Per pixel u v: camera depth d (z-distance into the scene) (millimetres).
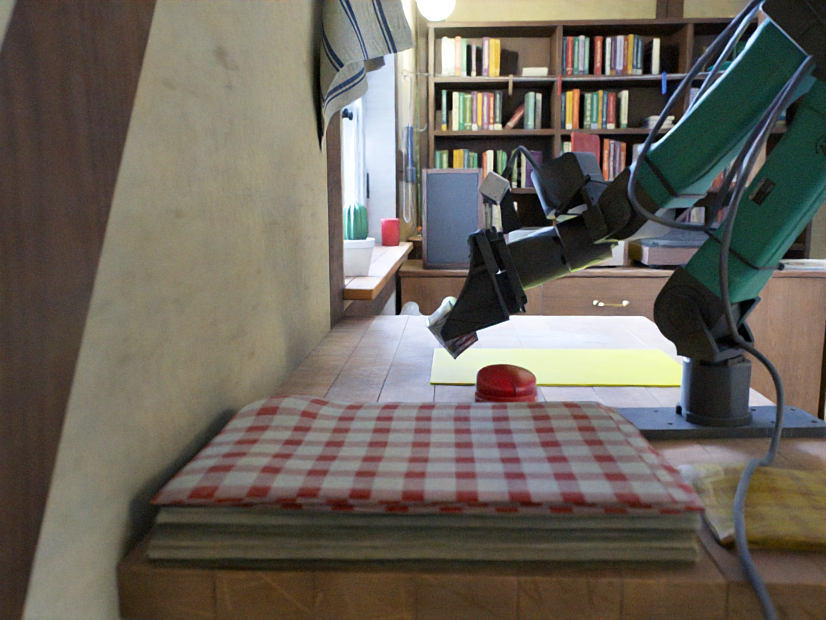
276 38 865
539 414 625
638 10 3933
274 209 858
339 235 1332
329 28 1076
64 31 394
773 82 621
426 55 4027
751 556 467
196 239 600
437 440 568
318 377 927
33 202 366
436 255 2608
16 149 351
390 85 2512
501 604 447
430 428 597
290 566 457
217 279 653
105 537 444
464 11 3982
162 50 528
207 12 624
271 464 511
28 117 361
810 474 580
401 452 542
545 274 803
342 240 1367
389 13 1112
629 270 2531
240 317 724
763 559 463
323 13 1100
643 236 751
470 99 3789
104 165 440
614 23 3660
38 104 370
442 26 3707
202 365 615
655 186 707
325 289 1198
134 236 484
